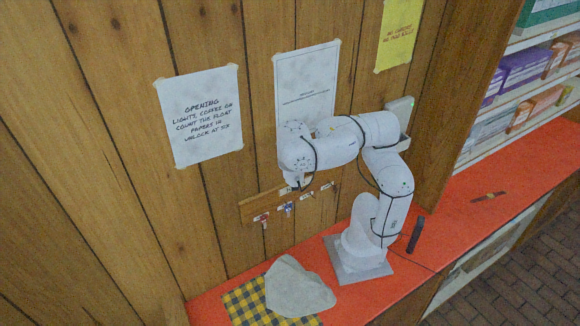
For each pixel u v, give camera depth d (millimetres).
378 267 1030
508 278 1922
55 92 488
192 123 642
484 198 1266
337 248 1086
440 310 1785
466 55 879
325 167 668
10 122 478
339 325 904
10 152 500
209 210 808
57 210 595
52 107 497
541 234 2166
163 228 760
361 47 772
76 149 552
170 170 680
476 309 1782
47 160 537
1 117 469
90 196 615
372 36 770
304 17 644
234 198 832
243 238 948
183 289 933
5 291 631
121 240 714
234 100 664
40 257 630
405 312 1235
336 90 808
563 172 1375
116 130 571
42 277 658
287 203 908
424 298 1281
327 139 648
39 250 621
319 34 687
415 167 1198
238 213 873
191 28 542
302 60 698
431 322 1736
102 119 547
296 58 687
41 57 454
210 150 702
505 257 2036
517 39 837
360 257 981
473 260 1756
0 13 406
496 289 1870
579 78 1593
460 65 905
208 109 643
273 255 1091
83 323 795
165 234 774
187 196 744
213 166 736
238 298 974
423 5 803
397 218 747
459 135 983
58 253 647
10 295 642
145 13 493
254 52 630
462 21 857
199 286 967
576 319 1716
